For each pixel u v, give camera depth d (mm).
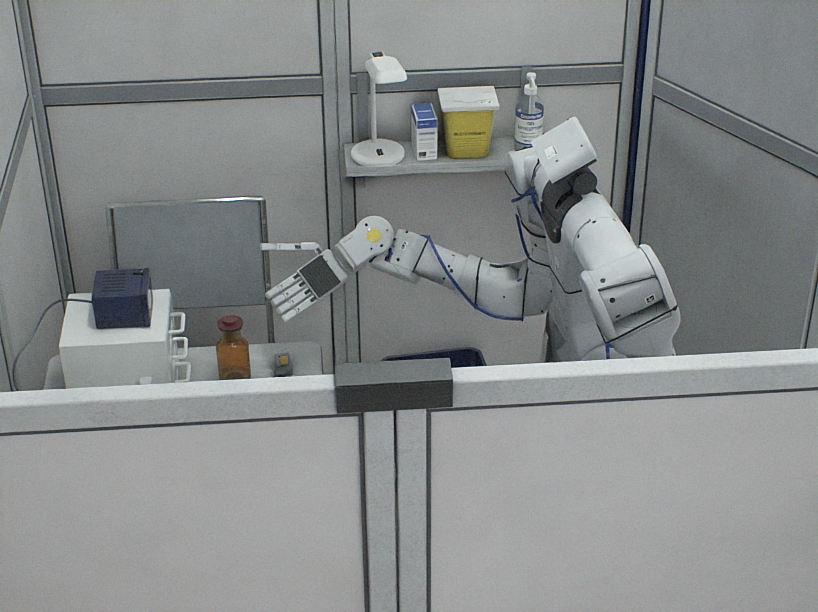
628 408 1588
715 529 1700
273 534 1644
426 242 3150
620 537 1694
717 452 1634
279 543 1653
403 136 3722
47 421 1523
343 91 3631
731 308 3686
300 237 3862
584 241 2702
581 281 2685
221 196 3773
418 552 1671
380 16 3536
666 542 1705
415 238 3153
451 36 3581
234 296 3712
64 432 1536
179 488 1595
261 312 3983
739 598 1767
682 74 3532
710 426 1612
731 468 1649
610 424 1598
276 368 3048
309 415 1549
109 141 3658
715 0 3364
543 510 1660
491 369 1558
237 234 3659
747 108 3404
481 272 3150
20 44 3449
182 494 1600
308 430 1566
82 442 1548
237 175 3743
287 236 3857
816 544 1728
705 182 3600
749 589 1760
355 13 3526
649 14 3556
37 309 3504
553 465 1624
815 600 1781
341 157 3733
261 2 3490
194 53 3547
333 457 1590
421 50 3595
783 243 3465
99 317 3019
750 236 3543
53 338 3696
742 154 3468
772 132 3366
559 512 1664
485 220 3882
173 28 3507
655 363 1566
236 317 3142
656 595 1752
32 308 3443
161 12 3482
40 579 1651
